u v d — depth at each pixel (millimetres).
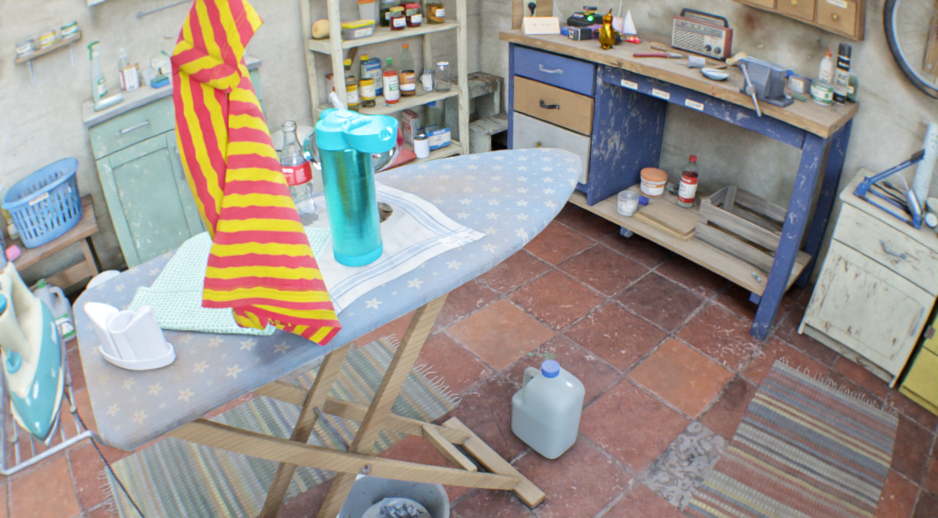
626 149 2355
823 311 1780
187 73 405
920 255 1373
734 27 2029
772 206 2052
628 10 2404
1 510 1143
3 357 506
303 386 1757
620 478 1454
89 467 1368
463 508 1388
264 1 2295
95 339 642
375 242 787
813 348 1845
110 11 1775
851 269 1631
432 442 1355
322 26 2422
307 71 2602
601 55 1947
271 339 658
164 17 1989
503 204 941
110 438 509
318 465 858
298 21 2466
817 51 1771
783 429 1538
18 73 1563
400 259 803
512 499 1411
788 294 2133
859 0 1381
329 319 586
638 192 2466
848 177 1880
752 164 2240
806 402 1620
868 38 1548
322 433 1594
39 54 1506
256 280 500
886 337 1570
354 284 753
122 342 576
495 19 3094
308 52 2538
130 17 1865
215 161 444
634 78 1929
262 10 2312
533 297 2158
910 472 1271
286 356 637
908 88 1487
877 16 1466
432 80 2897
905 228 1400
